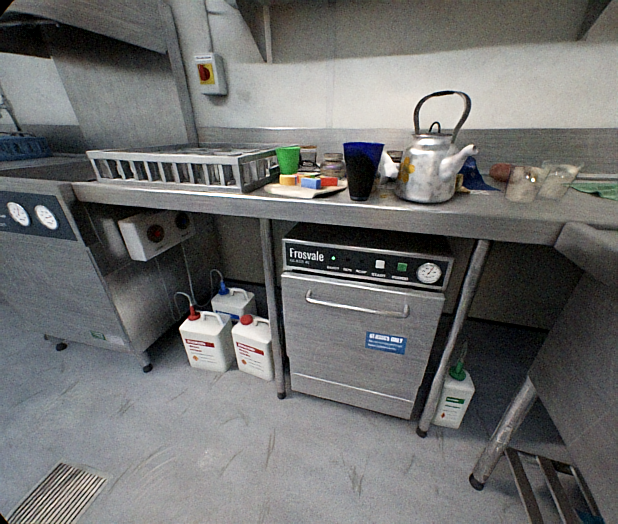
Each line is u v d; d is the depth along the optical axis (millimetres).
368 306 748
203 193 688
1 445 954
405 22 911
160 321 1201
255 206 663
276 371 1018
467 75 931
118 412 1053
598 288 437
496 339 1376
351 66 1006
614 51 819
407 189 629
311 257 759
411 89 990
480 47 891
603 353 415
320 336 852
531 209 601
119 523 771
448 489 836
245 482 848
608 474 384
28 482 857
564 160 953
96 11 814
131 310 1049
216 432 981
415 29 912
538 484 854
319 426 999
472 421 1021
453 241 1207
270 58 1061
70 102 1295
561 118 920
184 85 1165
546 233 519
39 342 1390
